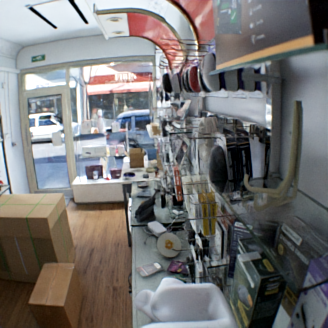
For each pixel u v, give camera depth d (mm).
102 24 1791
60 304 1676
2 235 2271
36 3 2263
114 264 2911
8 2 1999
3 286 2274
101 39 4291
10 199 2678
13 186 4167
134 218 1953
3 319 1788
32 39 3775
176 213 1517
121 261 2975
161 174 3300
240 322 434
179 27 1955
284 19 230
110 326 1943
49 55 4245
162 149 1877
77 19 3180
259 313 383
